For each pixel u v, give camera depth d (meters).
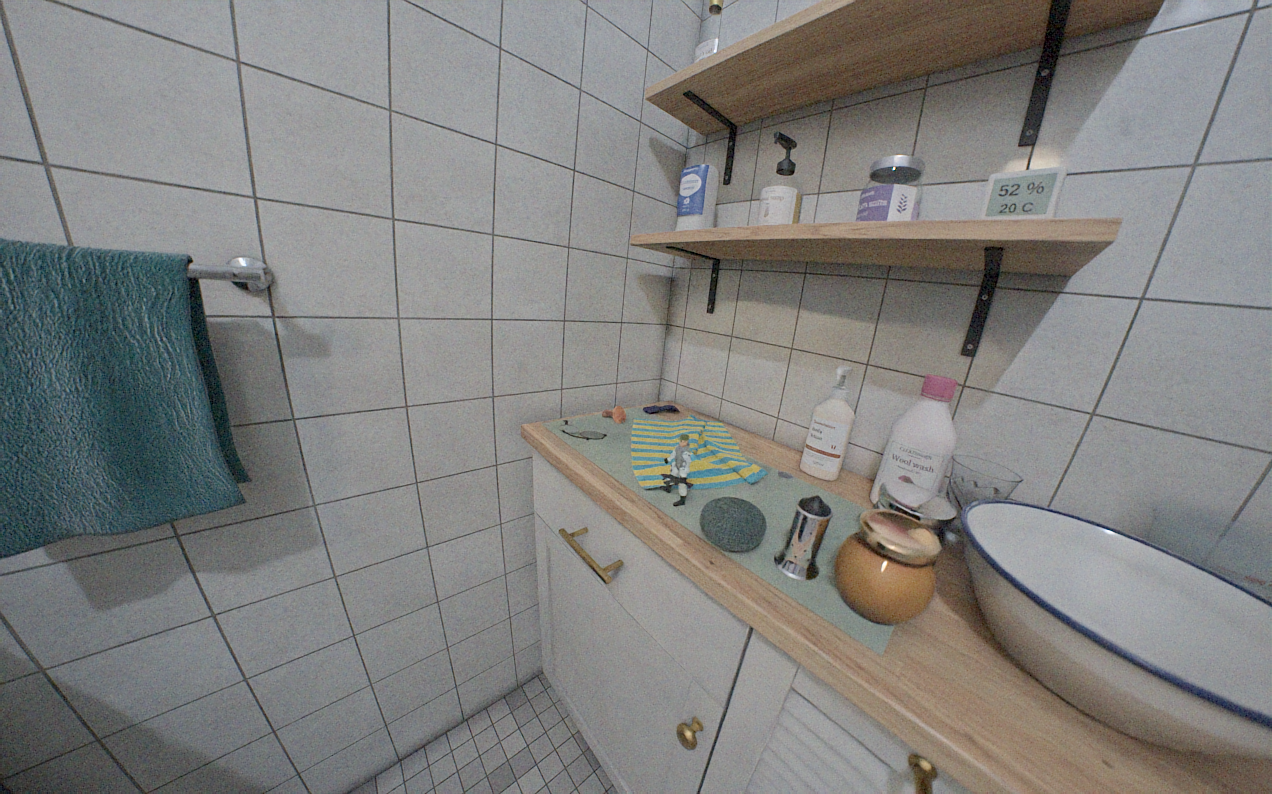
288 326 0.417
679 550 0.378
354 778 0.636
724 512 0.385
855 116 0.537
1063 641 0.206
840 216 0.583
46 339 0.248
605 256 0.740
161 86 0.289
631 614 0.506
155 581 0.378
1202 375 0.316
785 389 0.711
